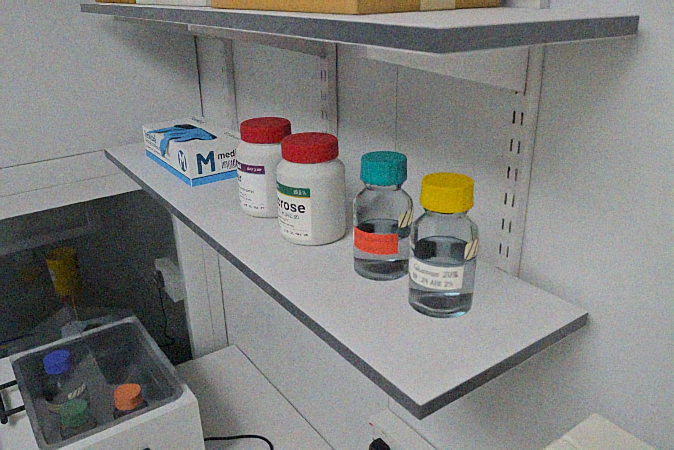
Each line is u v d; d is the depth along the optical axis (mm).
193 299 1554
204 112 1396
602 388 633
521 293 641
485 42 385
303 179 724
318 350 1197
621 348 601
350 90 888
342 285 666
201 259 1530
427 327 583
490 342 557
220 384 1459
